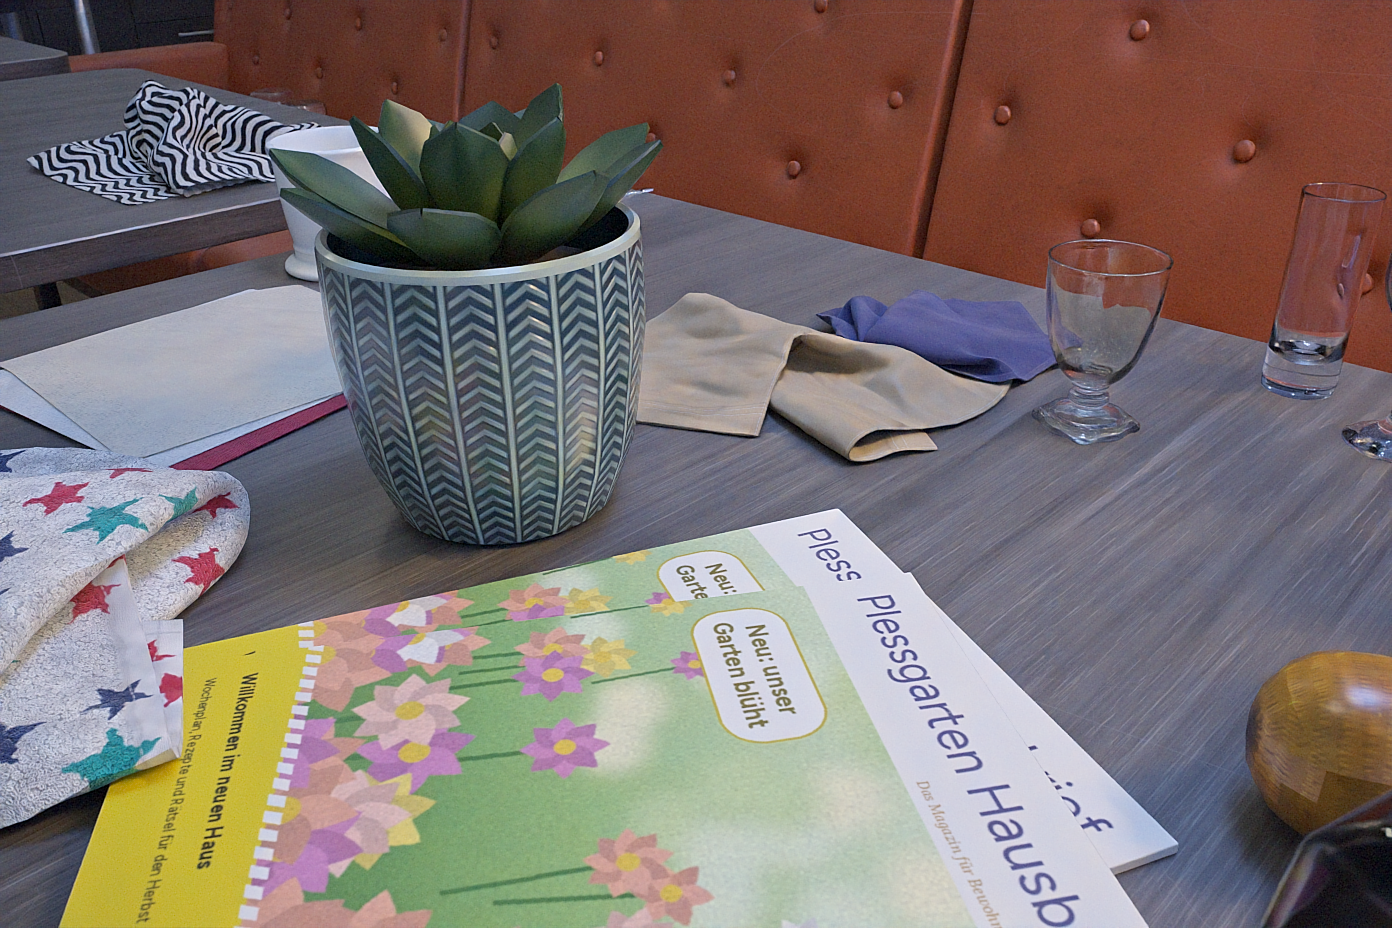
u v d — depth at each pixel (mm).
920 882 314
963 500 518
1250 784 357
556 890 314
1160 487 526
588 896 312
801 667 399
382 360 435
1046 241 1434
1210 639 423
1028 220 1447
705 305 671
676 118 1833
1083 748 372
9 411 619
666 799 344
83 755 348
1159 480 532
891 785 348
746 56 1723
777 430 584
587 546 488
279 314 736
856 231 1631
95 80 1612
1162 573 463
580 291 433
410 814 340
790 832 331
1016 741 364
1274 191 1245
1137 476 535
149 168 1082
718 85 1775
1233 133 1273
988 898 309
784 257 841
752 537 484
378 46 2383
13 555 412
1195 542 483
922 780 349
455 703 385
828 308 743
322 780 353
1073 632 428
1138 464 546
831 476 540
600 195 426
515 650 410
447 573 470
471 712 380
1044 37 1406
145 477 450
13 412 614
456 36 2211
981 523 500
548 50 2024
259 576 471
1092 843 327
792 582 454
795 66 1663
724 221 928
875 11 1564
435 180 430
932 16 1509
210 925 305
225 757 363
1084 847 325
